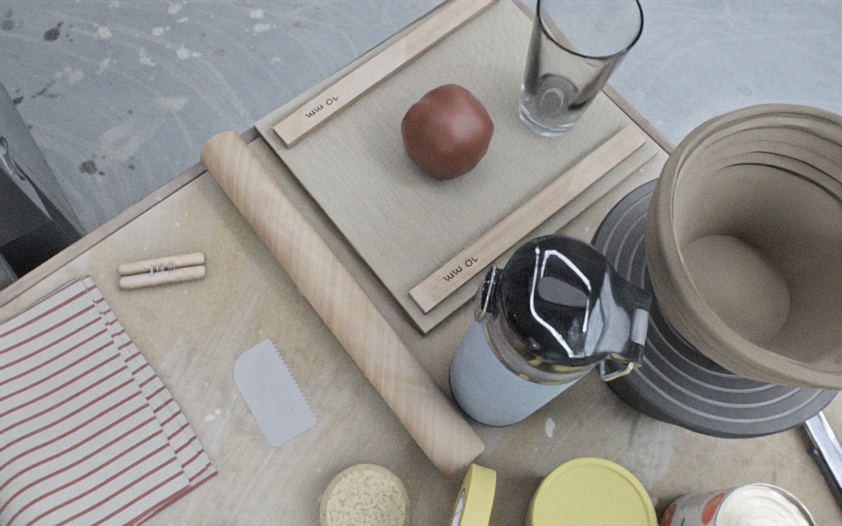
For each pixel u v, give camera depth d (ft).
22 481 1.867
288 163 2.306
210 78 5.399
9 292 2.133
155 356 2.095
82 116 5.204
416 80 2.456
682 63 5.771
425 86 2.450
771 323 1.899
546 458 2.073
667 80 5.700
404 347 2.049
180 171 5.104
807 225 1.880
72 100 5.246
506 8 2.595
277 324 2.156
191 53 5.466
